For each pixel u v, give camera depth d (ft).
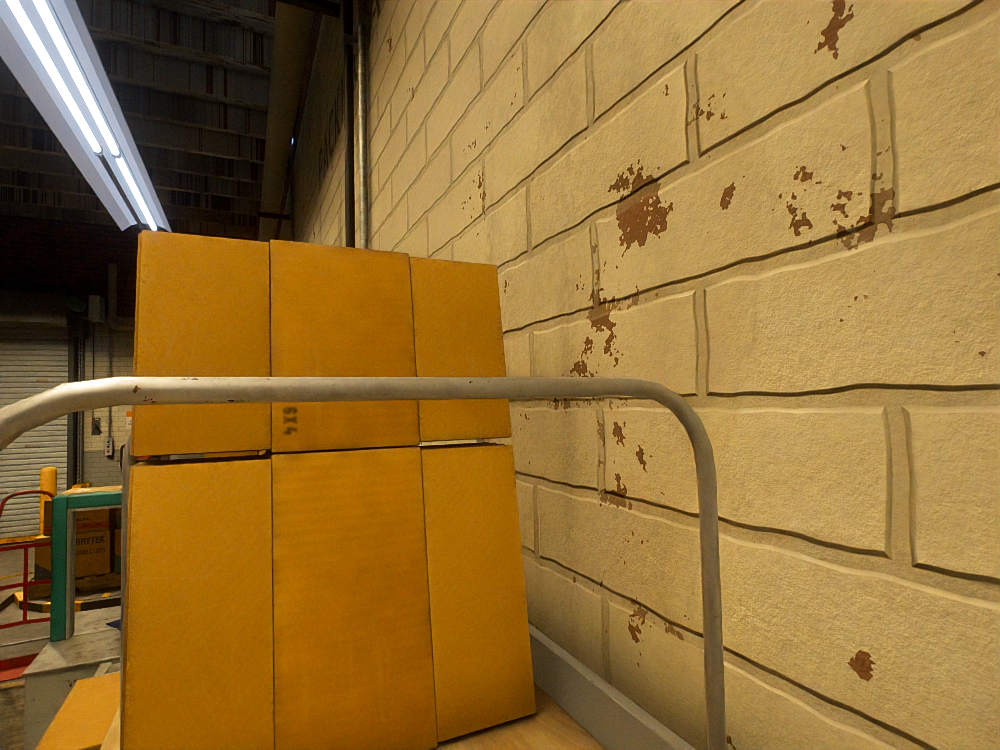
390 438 1.279
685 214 1.112
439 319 1.395
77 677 6.304
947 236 0.697
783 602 0.911
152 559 1.040
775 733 0.925
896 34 0.752
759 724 0.953
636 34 1.251
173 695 1.013
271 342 1.210
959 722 0.686
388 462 1.266
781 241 0.913
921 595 0.725
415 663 1.204
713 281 1.046
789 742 0.901
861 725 0.795
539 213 1.664
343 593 1.170
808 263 0.870
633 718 1.092
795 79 0.890
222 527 1.100
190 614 1.049
